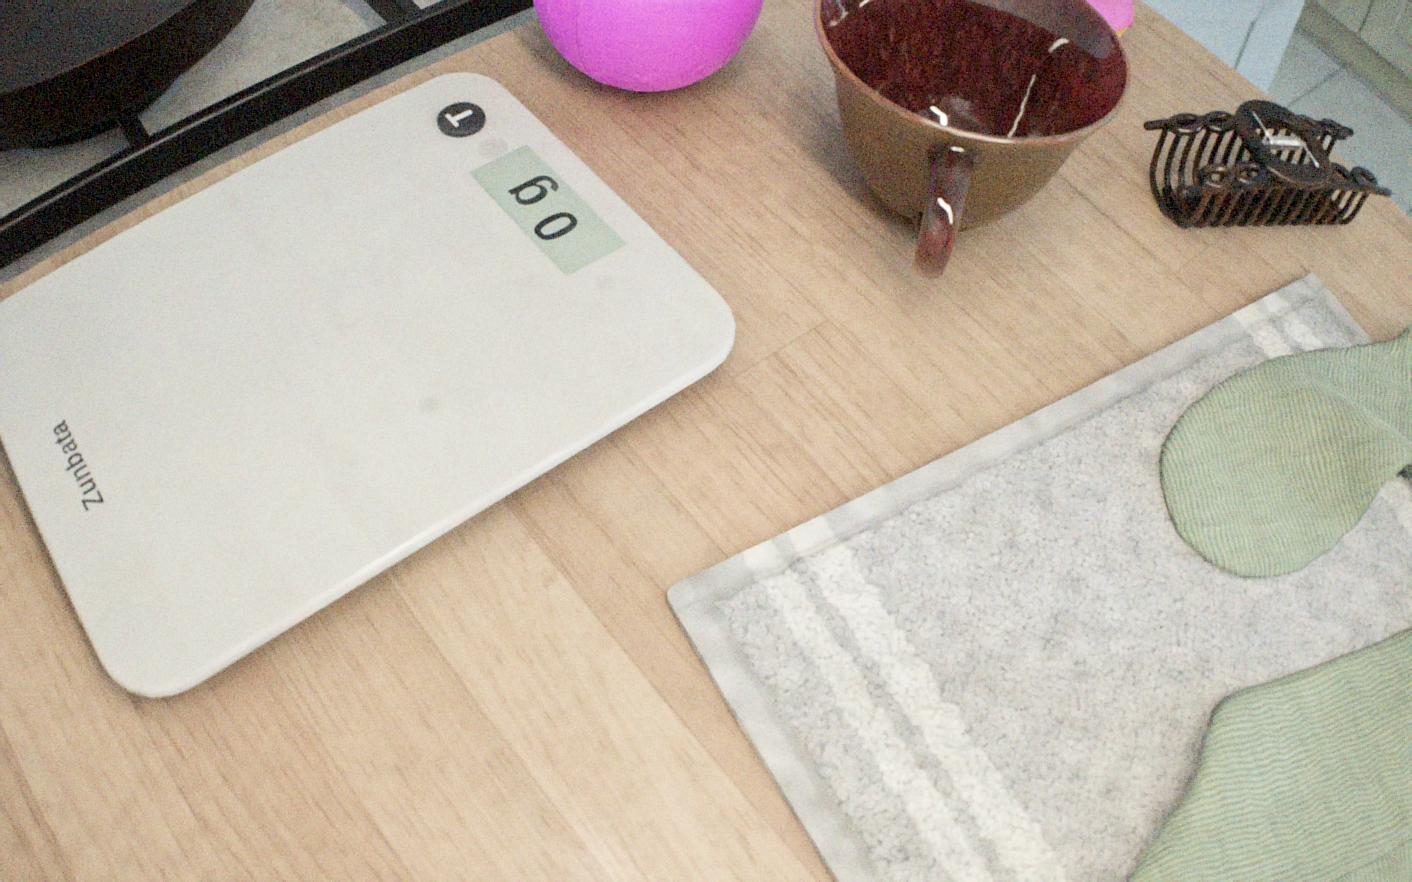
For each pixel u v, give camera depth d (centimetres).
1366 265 44.1
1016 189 38.7
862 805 30.9
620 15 40.9
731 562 34.9
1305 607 34.6
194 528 33.1
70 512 33.1
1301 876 28.9
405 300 38.1
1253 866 28.9
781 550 35.2
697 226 42.9
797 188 44.3
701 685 33.2
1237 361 40.2
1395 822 29.6
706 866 30.2
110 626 31.2
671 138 45.5
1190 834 29.2
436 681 32.8
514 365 36.8
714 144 45.4
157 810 30.0
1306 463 37.1
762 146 45.5
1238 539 35.6
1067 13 40.4
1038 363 40.1
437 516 33.7
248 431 35.0
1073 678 33.2
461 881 29.7
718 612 34.0
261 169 41.3
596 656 33.5
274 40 54.9
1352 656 33.3
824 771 31.4
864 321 40.8
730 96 47.1
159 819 29.9
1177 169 46.4
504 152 42.1
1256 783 30.3
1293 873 29.0
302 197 40.6
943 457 37.3
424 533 33.5
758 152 45.3
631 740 32.2
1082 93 39.7
